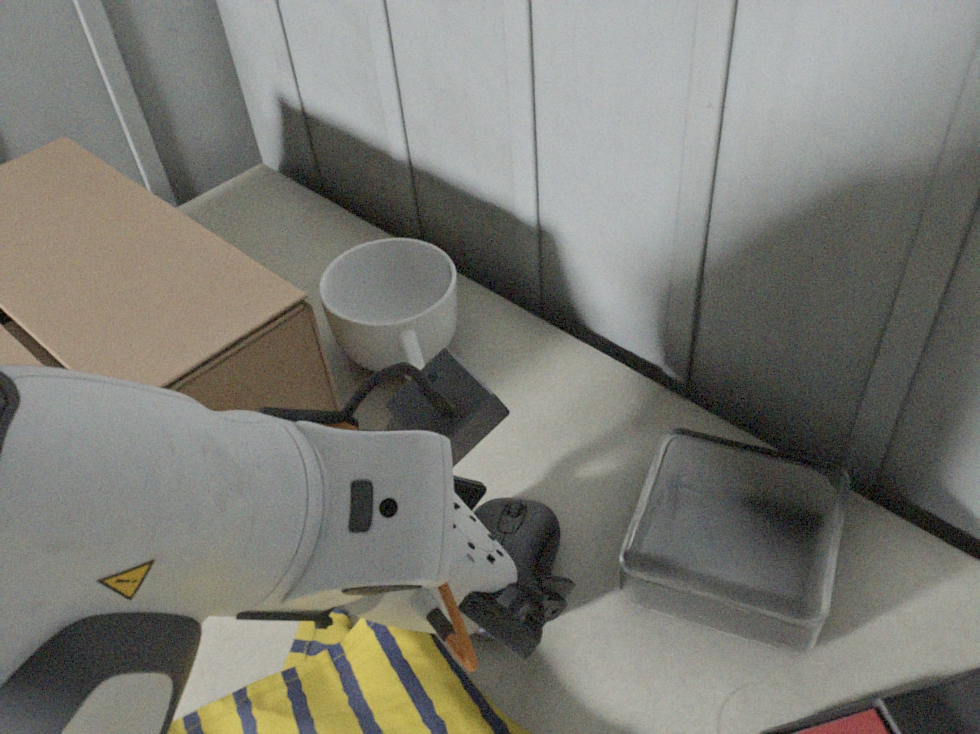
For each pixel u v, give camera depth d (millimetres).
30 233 654
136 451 310
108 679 313
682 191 596
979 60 423
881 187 500
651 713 518
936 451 577
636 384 700
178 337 564
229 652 562
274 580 366
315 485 377
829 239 542
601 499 626
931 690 513
